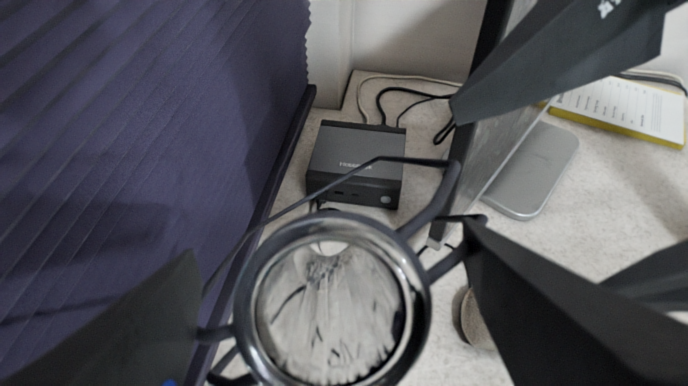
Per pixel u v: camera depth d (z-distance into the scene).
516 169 0.662
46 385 0.063
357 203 0.615
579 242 0.588
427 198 0.636
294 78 0.630
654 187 0.659
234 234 0.479
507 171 0.658
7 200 0.181
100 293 0.248
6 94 0.169
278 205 0.622
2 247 0.182
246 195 0.499
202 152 0.348
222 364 0.138
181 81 0.308
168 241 0.320
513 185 0.639
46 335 0.213
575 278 0.075
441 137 0.726
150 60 0.261
